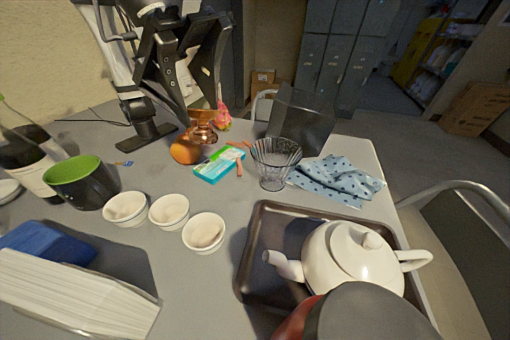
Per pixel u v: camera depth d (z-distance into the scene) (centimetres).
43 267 17.7
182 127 66.6
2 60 53.8
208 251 28.3
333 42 198.8
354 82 217.4
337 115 250.7
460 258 42.2
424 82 295.3
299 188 44.5
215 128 66.7
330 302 8.7
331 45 201.0
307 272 23.5
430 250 109.5
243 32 210.2
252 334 23.9
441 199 48.4
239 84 244.8
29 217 36.3
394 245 32.2
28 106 60.9
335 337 7.7
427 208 52.3
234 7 191.9
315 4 183.5
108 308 16.6
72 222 35.7
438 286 94.7
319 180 43.0
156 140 59.4
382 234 34.8
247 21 214.1
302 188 44.5
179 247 32.5
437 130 231.3
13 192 38.0
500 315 32.8
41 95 63.3
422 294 27.9
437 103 238.9
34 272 17.4
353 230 22.8
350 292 9.0
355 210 39.8
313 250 23.5
